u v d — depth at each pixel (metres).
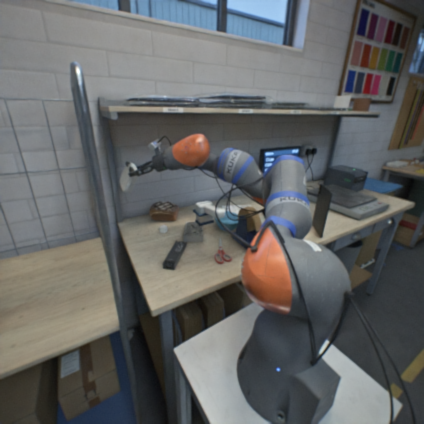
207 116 1.423
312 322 0.492
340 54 1.821
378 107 2.343
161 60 1.190
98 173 0.559
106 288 0.908
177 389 0.797
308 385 0.513
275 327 0.563
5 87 0.935
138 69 1.151
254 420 0.569
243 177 0.859
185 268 0.953
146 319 1.533
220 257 1.010
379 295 2.036
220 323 0.825
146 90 1.202
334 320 0.482
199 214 0.874
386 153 2.762
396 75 2.291
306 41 1.614
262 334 0.574
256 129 1.649
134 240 1.145
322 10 1.593
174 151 0.930
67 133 1.093
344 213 1.455
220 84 1.397
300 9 1.582
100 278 0.960
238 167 0.850
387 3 1.863
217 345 0.749
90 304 0.833
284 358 0.530
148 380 1.371
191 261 0.997
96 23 1.011
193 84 1.315
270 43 1.474
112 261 0.654
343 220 1.397
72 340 0.704
